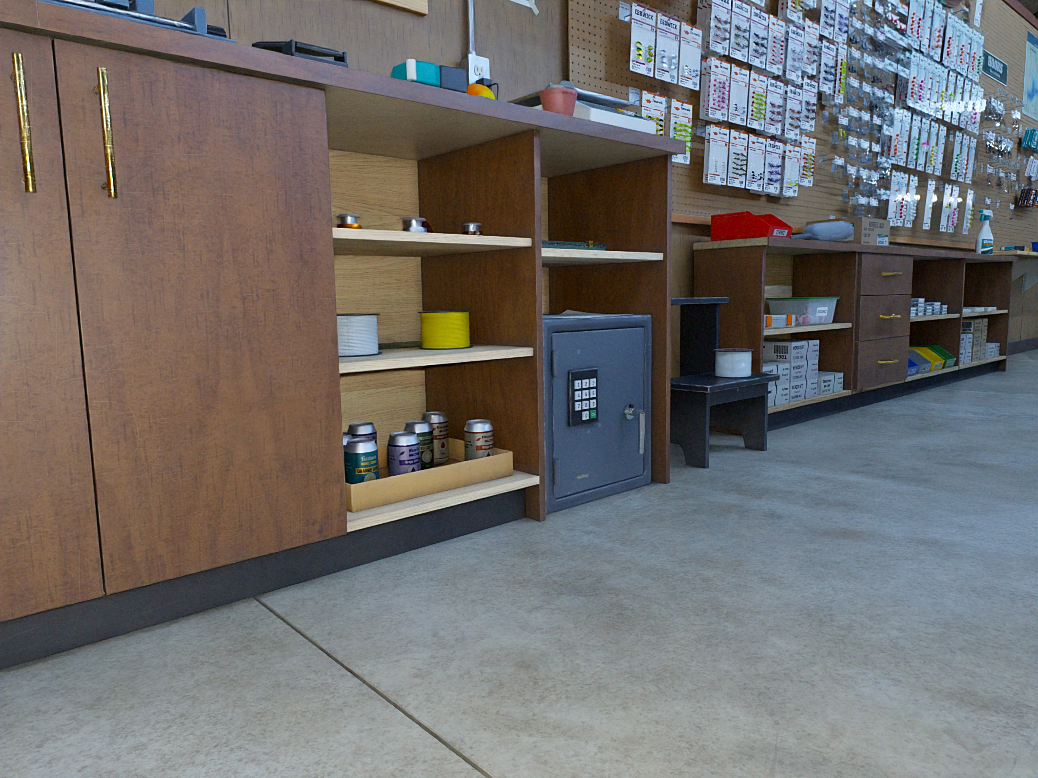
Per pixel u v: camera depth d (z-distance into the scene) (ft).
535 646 3.490
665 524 5.303
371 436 5.310
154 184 3.423
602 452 5.973
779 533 5.059
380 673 3.265
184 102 3.482
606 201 6.625
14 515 3.159
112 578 3.440
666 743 2.717
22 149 2.964
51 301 3.186
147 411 3.483
